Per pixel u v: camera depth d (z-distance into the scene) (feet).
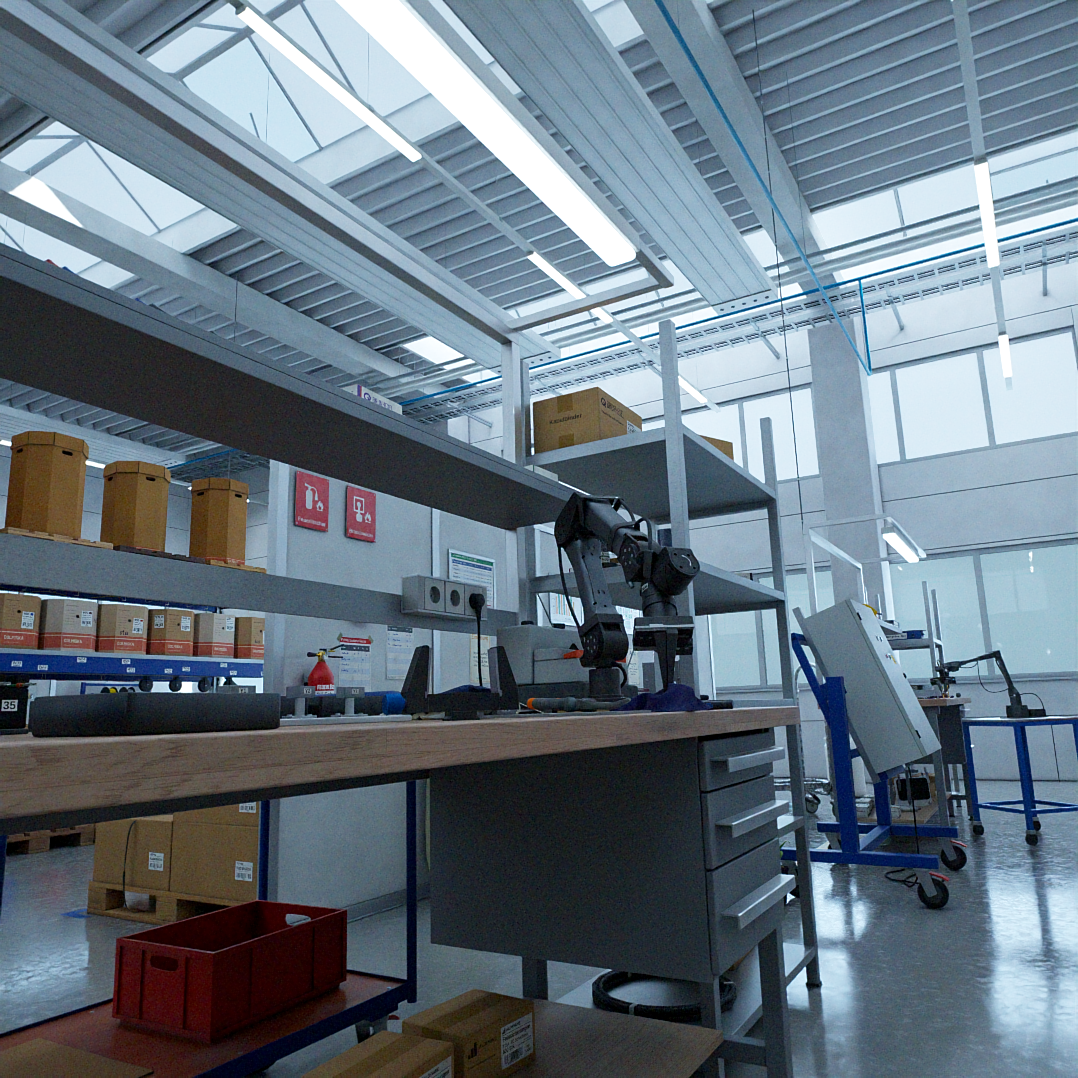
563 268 31.902
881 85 22.778
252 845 11.361
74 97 18.200
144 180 29.094
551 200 5.513
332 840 11.952
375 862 12.633
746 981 7.658
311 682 11.617
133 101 4.641
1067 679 28.295
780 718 5.701
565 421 7.898
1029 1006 7.844
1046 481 29.502
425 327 29.671
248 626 25.594
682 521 6.912
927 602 21.554
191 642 23.814
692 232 24.242
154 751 1.717
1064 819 19.403
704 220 23.656
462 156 25.526
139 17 20.193
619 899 4.934
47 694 30.090
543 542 18.252
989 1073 6.477
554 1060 5.431
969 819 19.828
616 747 5.090
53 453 20.850
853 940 10.230
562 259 30.983
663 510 9.995
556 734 3.112
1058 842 16.440
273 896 10.909
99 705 1.931
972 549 30.492
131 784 1.665
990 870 14.040
